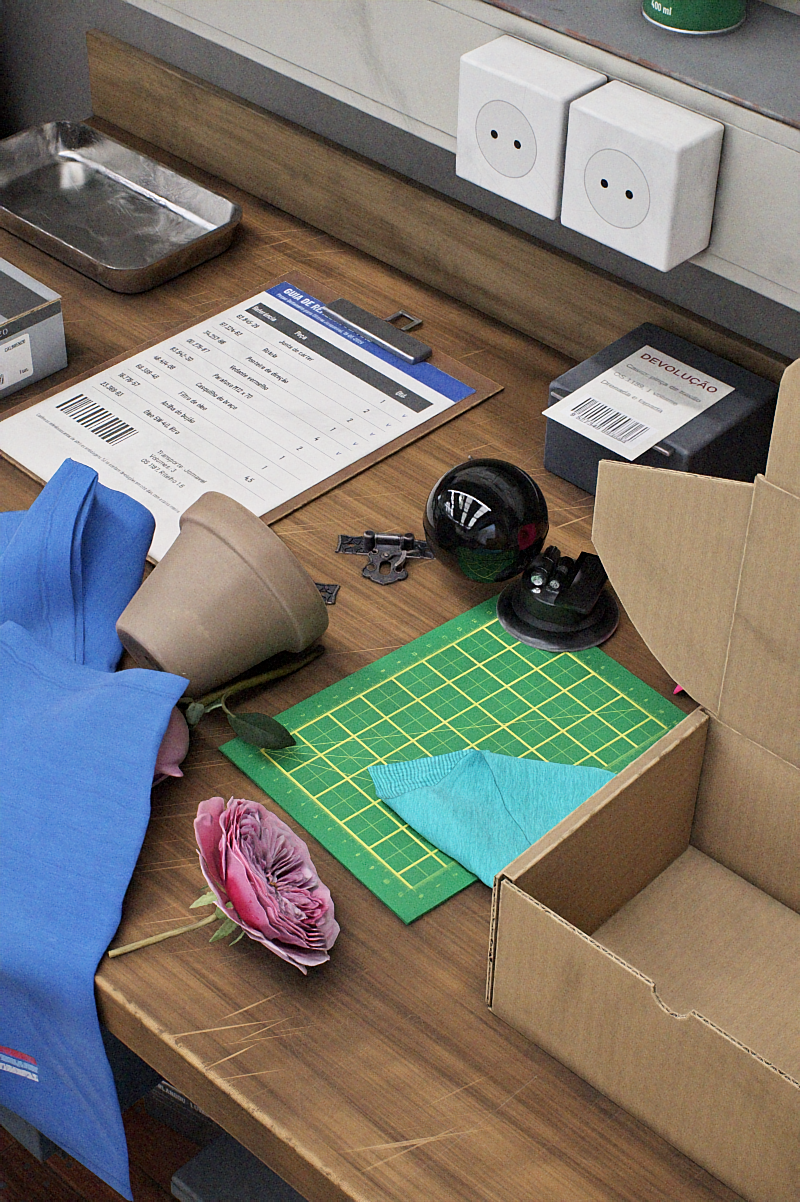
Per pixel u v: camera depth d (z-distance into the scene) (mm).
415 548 1375
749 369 1433
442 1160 1012
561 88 1236
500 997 1067
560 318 1541
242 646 1224
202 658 1215
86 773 1151
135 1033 1091
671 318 1461
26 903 1128
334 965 1104
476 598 1338
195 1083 1066
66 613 1270
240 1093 1040
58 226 1685
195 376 1520
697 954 1111
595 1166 1011
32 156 1757
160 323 1580
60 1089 1187
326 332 1568
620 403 1378
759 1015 1080
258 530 1214
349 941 1117
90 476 1251
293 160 1672
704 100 1210
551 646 1295
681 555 1061
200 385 1511
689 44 1244
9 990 1146
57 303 1494
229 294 1614
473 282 1590
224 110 1703
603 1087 1038
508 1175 1006
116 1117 1159
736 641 1063
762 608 1038
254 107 1683
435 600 1336
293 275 1631
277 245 1672
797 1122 936
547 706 1258
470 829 1157
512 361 1549
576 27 1259
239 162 1722
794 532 997
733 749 1106
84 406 1488
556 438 1420
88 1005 1101
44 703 1211
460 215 1564
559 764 1201
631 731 1243
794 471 978
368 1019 1077
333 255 1661
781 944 1117
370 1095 1041
